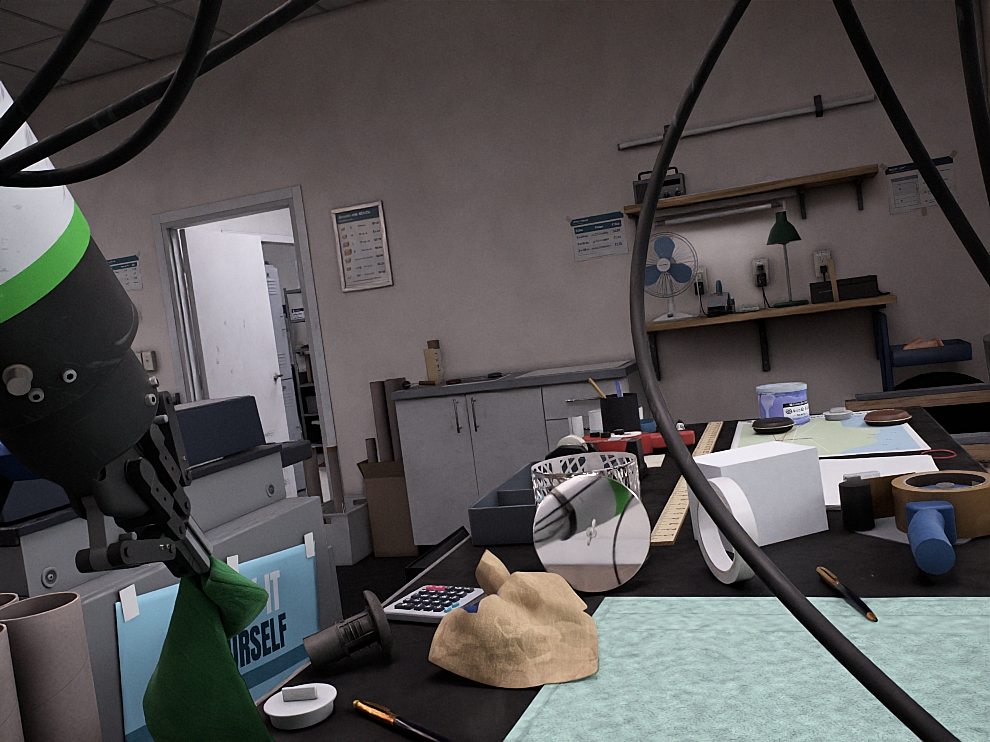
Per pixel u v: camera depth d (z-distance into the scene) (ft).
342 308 16.341
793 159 13.483
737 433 5.584
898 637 2.147
